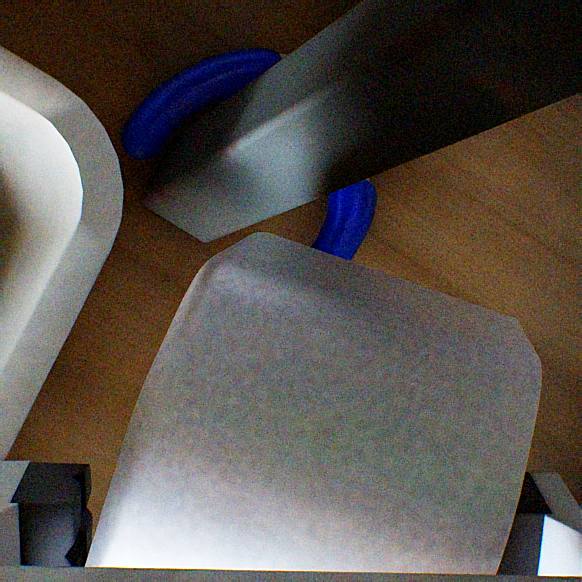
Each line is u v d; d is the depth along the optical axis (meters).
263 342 0.157
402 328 0.164
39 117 0.217
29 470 0.166
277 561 0.150
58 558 0.159
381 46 0.176
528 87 0.163
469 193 0.351
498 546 0.147
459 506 0.148
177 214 0.295
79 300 0.217
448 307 0.190
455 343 0.164
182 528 0.151
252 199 0.259
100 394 0.293
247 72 0.306
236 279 0.164
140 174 0.303
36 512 0.156
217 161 0.247
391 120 0.192
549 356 0.359
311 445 0.150
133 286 0.300
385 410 0.153
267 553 0.150
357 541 0.148
